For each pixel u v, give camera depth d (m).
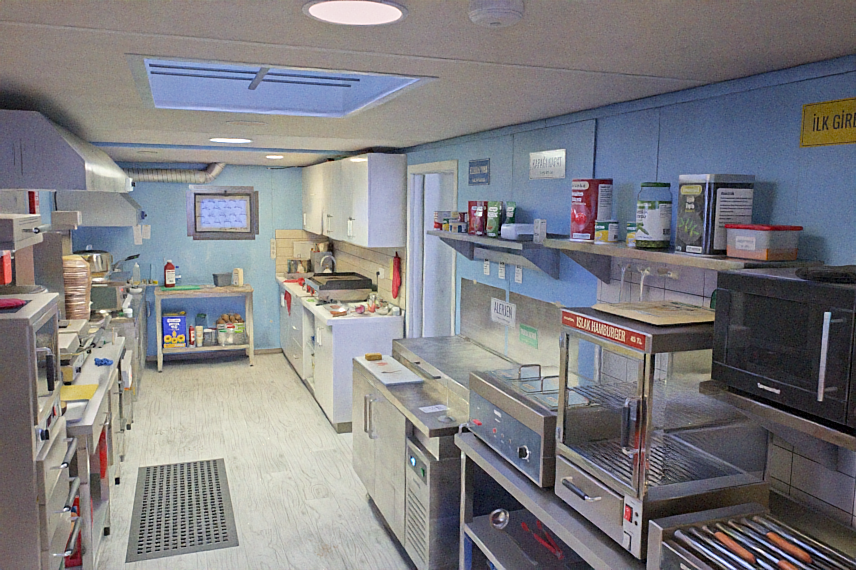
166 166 7.441
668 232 2.293
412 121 3.516
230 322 7.616
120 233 7.389
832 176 1.870
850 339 1.374
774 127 2.047
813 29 1.552
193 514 3.964
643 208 2.293
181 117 3.474
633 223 2.438
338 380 5.323
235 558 3.508
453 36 1.664
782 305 1.537
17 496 2.284
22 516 2.296
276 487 4.371
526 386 2.512
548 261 3.198
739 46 1.730
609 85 2.340
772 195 2.061
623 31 1.593
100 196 6.177
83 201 6.136
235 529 3.807
